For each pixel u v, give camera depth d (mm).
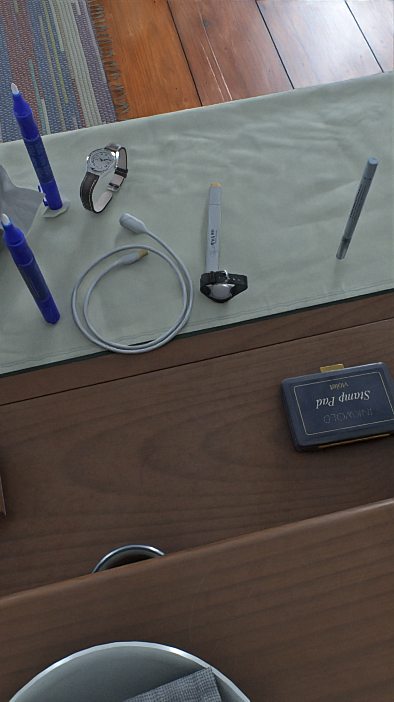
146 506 513
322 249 626
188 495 517
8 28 1932
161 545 499
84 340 583
